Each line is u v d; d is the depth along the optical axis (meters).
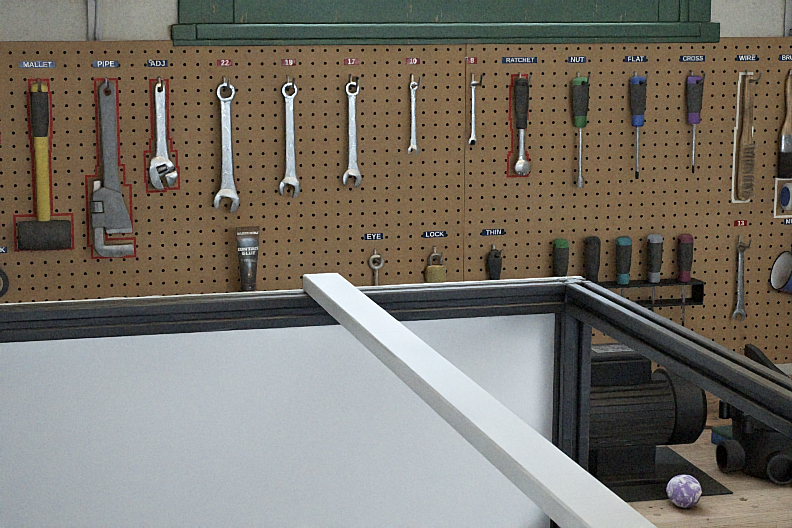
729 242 3.402
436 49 3.172
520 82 3.196
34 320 1.443
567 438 1.602
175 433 1.526
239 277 3.158
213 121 3.091
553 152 3.270
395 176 3.198
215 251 3.137
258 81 3.098
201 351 1.519
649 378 2.945
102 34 3.028
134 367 1.504
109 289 3.100
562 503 0.866
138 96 3.047
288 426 1.555
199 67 3.066
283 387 1.546
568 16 3.258
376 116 3.167
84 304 1.470
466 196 3.242
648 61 3.284
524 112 3.207
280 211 3.154
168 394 1.518
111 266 3.093
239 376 1.533
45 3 3.001
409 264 3.238
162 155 3.056
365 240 3.207
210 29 3.049
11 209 3.028
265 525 1.567
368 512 1.593
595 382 2.920
